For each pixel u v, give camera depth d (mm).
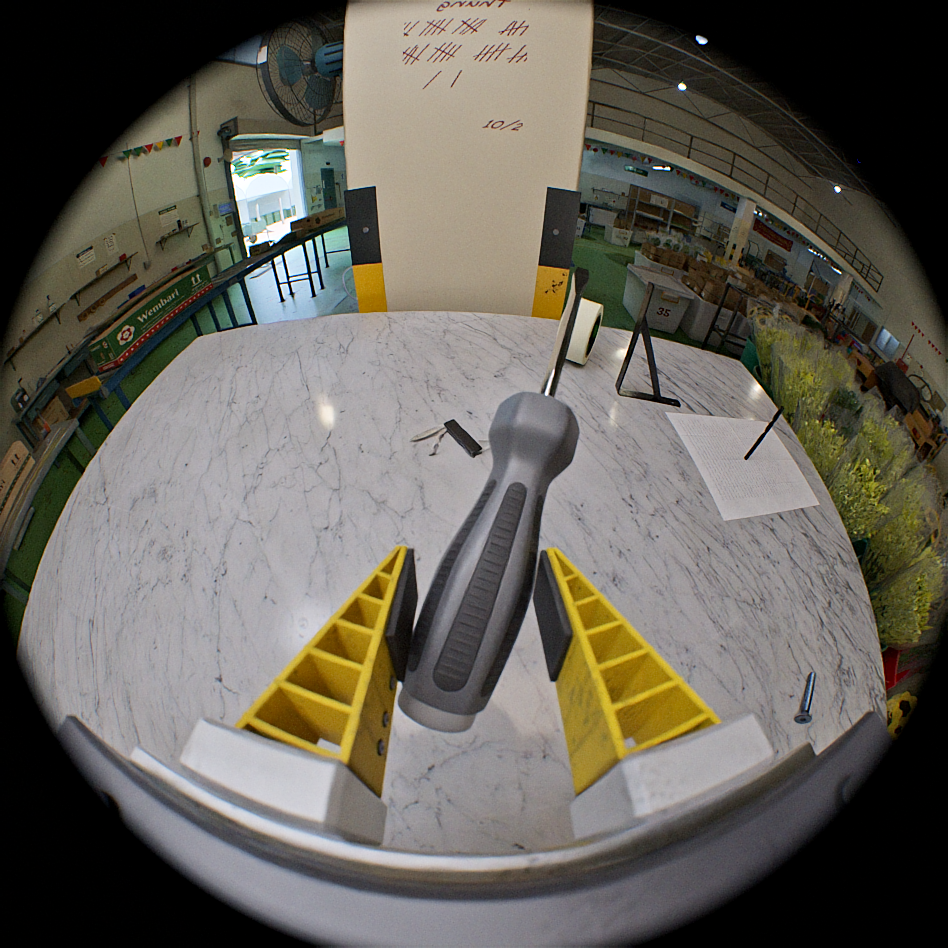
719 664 234
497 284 678
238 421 432
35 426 1083
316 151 5347
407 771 186
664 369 565
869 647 188
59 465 1381
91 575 232
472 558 81
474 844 144
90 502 307
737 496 369
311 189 5954
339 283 3294
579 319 461
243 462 378
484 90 312
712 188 6276
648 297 358
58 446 578
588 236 6505
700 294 2428
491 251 614
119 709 142
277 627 253
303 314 2707
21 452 397
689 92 4648
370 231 566
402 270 651
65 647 148
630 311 2860
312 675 53
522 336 600
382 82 281
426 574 300
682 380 546
